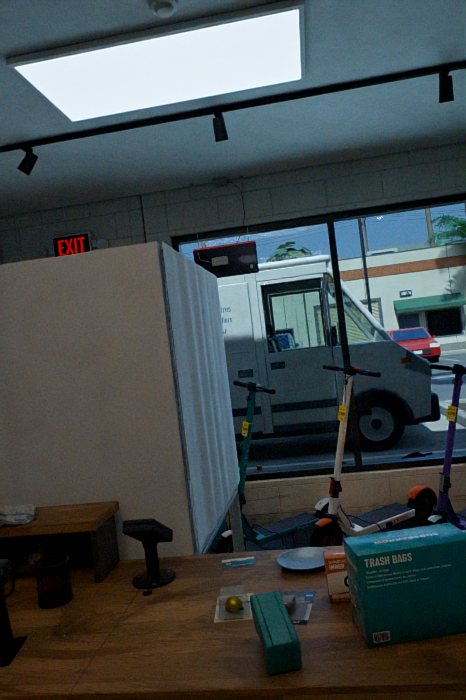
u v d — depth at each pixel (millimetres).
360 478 4058
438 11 2252
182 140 3286
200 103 2827
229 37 2204
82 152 3288
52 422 1639
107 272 1604
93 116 2760
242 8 2079
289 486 4133
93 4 1954
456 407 3309
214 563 1444
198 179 4058
